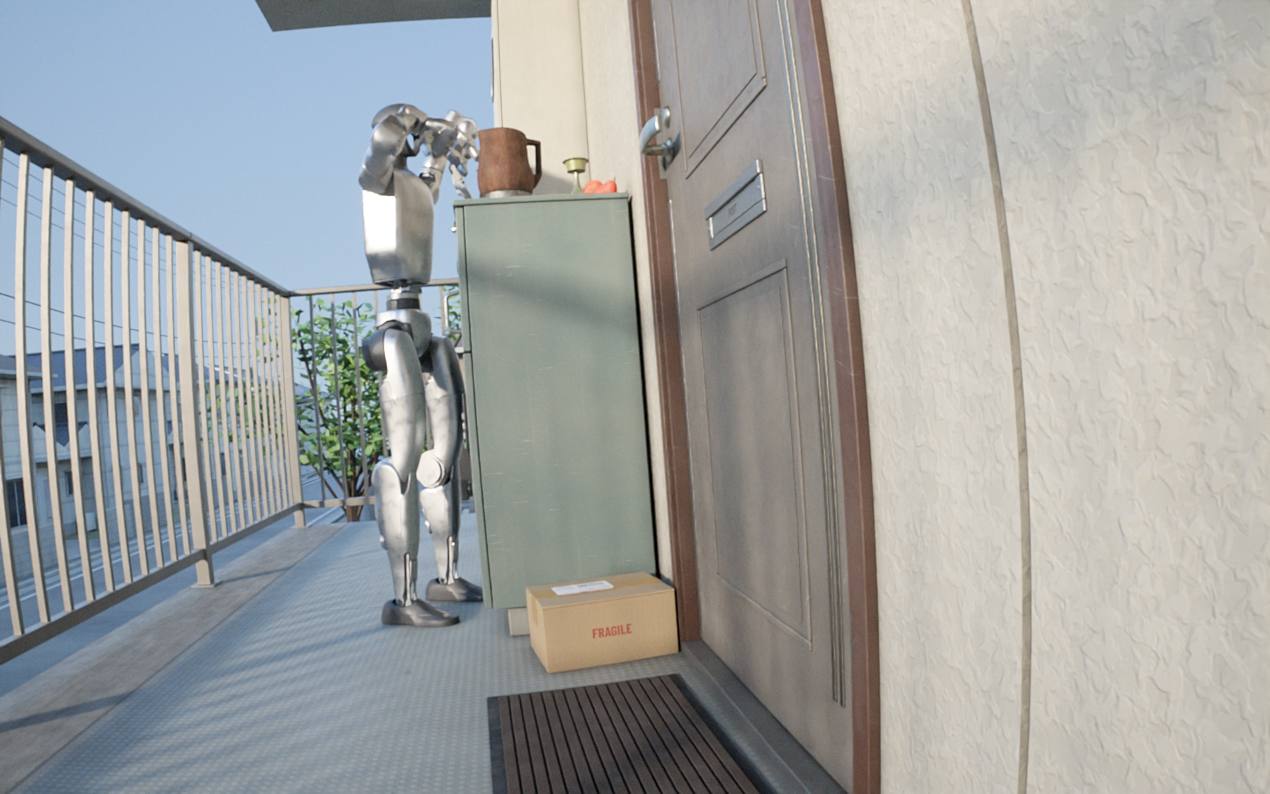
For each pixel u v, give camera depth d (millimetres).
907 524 643
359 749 1102
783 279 947
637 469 1732
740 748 1049
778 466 1017
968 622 553
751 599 1168
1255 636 298
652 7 1507
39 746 1030
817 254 848
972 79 496
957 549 567
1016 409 489
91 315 1694
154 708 1244
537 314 1706
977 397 532
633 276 1810
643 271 1691
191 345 2345
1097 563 413
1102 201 390
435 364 2040
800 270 901
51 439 1478
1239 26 280
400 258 1900
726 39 1076
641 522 1730
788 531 994
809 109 763
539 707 1242
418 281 2050
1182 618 346
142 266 2014
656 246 1525
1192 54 311
